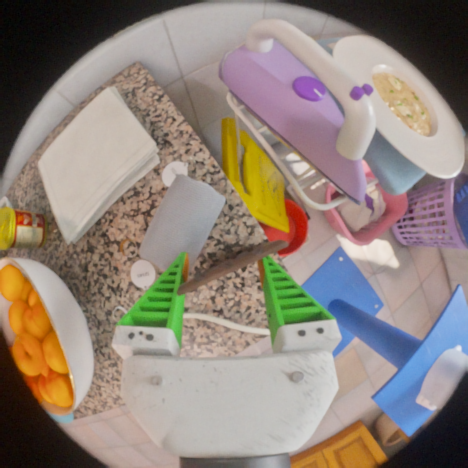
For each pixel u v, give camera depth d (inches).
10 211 6.34
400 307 44.96
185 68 13.08
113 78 9.49
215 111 21.90
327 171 10.47
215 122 24.26
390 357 20.68
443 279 45.04
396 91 9.44
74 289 9.71
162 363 3.41
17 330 5.98
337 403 45.28
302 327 4.42
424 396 12.47
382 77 9.41
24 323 5.76
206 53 12.41
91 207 8.58
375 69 9.33
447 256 42.67
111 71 9.09
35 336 5.94
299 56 6.21
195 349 9.81
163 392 2.99
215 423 2.65
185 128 9.63
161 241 7.61
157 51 9.79
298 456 44.01
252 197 23.32
